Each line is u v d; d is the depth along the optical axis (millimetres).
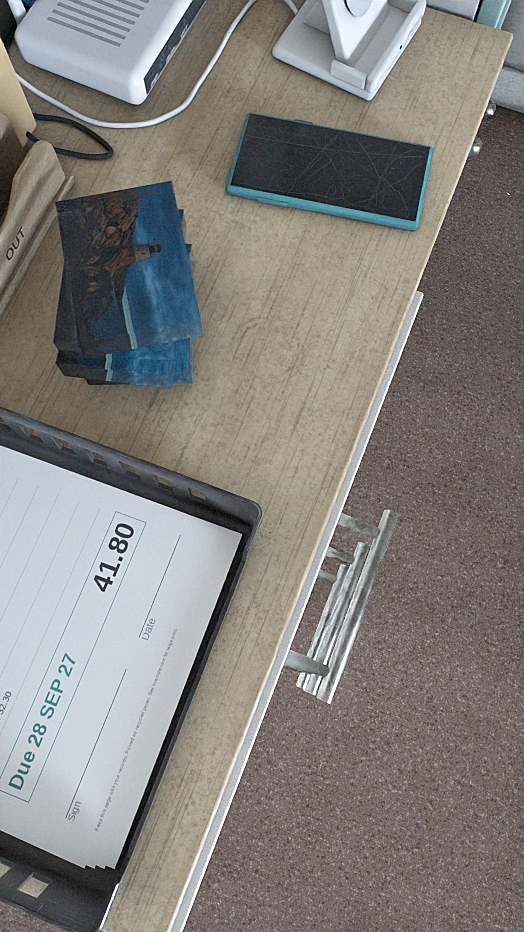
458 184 1378
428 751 1100
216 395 512
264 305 530
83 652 456
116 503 482
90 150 569
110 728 443
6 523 479
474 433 1240
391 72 589
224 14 606
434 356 1280
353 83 567
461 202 1367
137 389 513
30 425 451
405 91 584
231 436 503
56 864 426
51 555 473
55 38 556
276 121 564
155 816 437
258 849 1063
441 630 1150
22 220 516
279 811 1077
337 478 495
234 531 476
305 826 1072
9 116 526
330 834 1069
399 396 1259
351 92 577
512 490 1212
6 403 510
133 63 550
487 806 1079
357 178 549
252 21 604
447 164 565
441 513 1202
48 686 450
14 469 489
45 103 581
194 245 545
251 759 1097
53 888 402
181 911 441
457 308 1306
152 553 473
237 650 464
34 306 531
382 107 579
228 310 529
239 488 493
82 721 445
